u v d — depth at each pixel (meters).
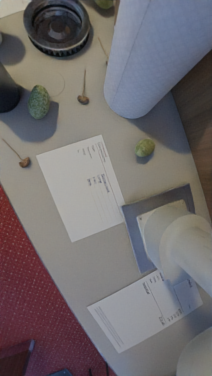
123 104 0.250
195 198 0.344
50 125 0.274
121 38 0.148
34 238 0.286
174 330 0.373
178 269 0.251
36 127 0.270
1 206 1.084
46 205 0.285
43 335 1.230
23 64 0.256
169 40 0.117
